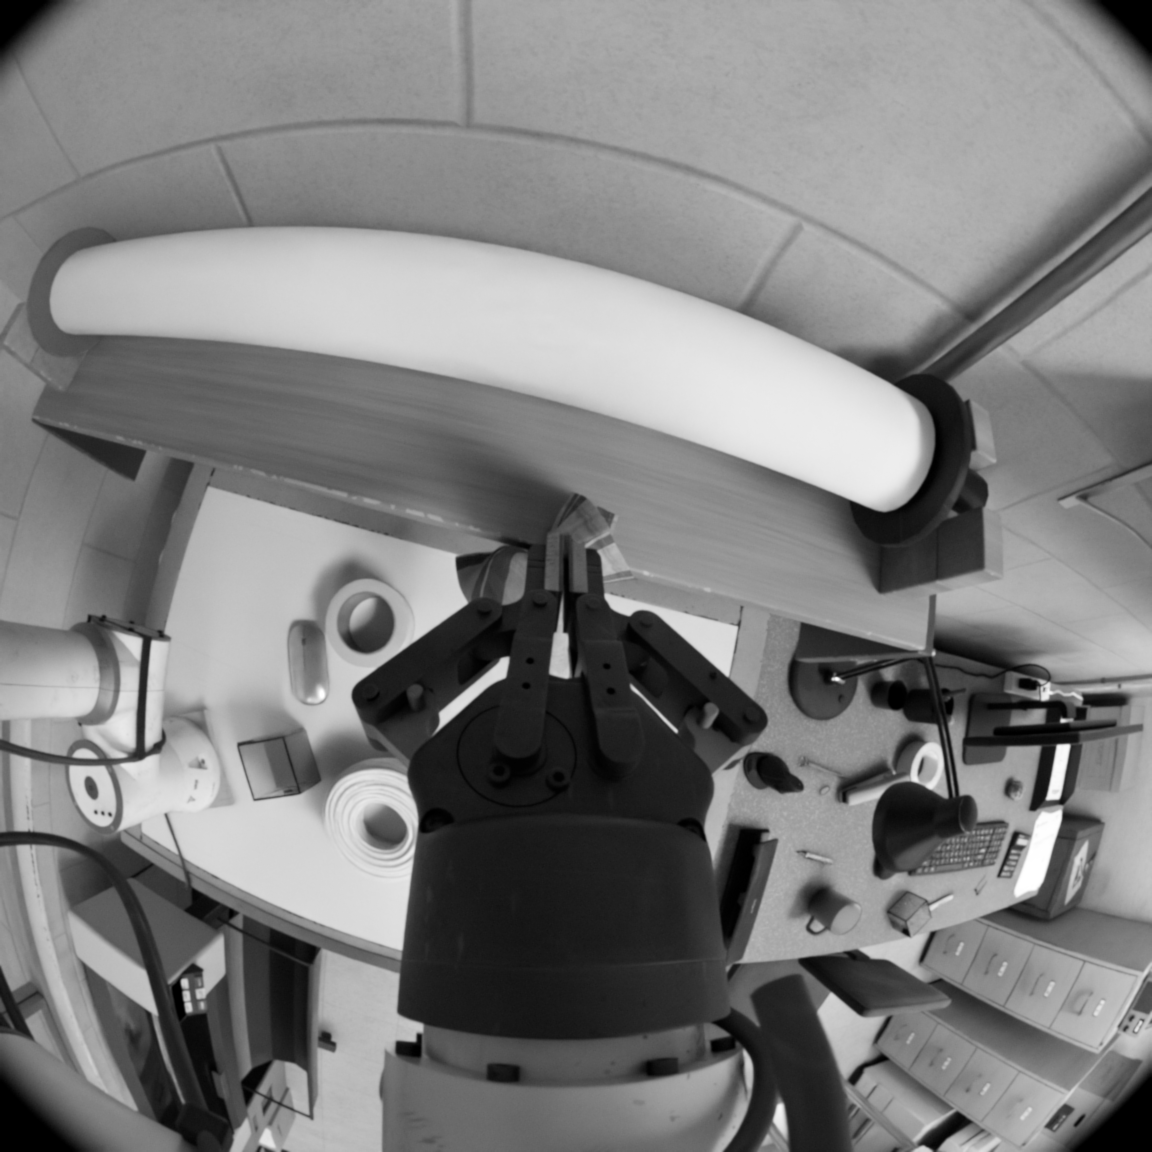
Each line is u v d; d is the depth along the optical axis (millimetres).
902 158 145
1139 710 1033
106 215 222
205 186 225
